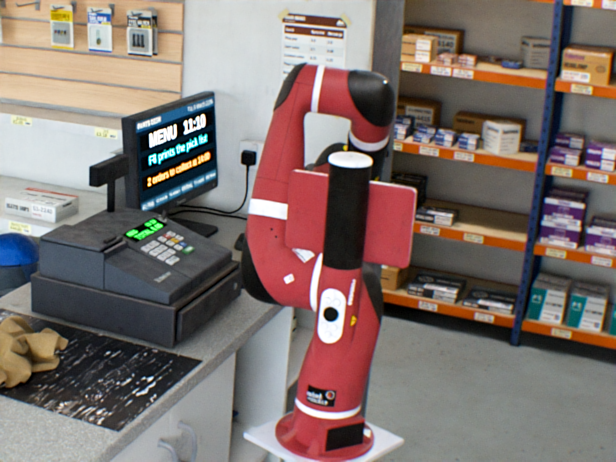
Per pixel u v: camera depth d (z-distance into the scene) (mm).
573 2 4017
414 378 4226
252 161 3228
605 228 4260
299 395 2068
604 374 4231
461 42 4651
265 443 2090
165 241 2574
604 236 4232
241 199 3353
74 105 3572
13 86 3686
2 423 2025
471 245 4975
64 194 3416
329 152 2514
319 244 2027
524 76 4206
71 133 3629
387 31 3138
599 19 4380
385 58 3164
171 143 3031
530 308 4485
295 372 3011
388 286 4825
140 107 3439
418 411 3950
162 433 2184
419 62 4443
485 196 4875
